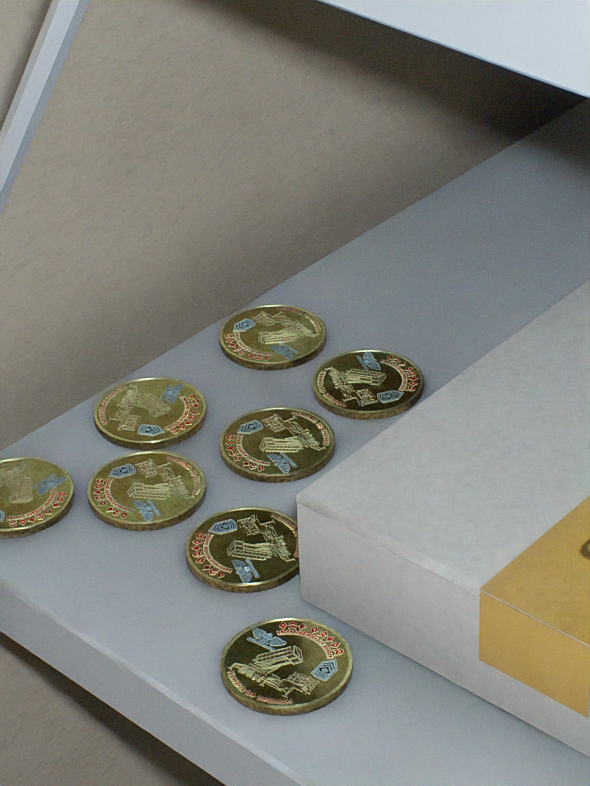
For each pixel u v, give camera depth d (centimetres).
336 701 76.5
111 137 91.5
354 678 77.5
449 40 51.4
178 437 89.8
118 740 109.7
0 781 103.4
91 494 86.7
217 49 94.5
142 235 95.6
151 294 97.7
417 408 82.2
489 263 101.3
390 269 101.2
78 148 90.2
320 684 76.7
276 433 89.8
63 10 58.3
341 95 102.7
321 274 101.1
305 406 92.0
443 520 76.3
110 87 90.3
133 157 93.1
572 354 84.9
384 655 78.4
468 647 75.0
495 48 50.4
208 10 93.1
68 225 91.6
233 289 102.2
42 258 91.2
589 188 107.0
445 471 78.7
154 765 113.1
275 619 79.7
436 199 106.6
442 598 74.7
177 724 77.8
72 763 107.4
